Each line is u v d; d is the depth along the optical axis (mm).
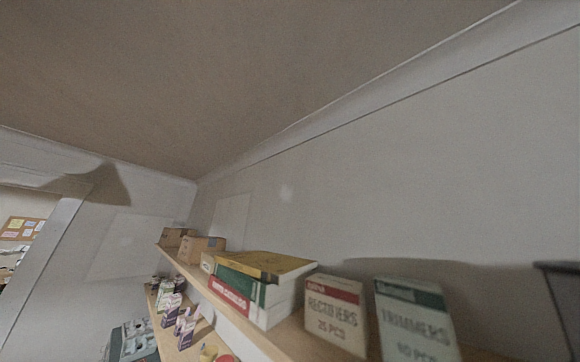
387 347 184
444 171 306
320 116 577
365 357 186
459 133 308
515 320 190
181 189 1516
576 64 221
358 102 494
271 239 587
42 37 356
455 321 228
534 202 214
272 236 589
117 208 1114
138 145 896
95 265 968
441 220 284
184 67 431
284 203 609
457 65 342
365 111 484
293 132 677
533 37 263
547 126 227
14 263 2263
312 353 193
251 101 541
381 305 204
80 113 638
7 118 686
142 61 417
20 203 2427
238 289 304
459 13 284
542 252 194
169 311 625
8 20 318
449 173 299
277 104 547
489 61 305
